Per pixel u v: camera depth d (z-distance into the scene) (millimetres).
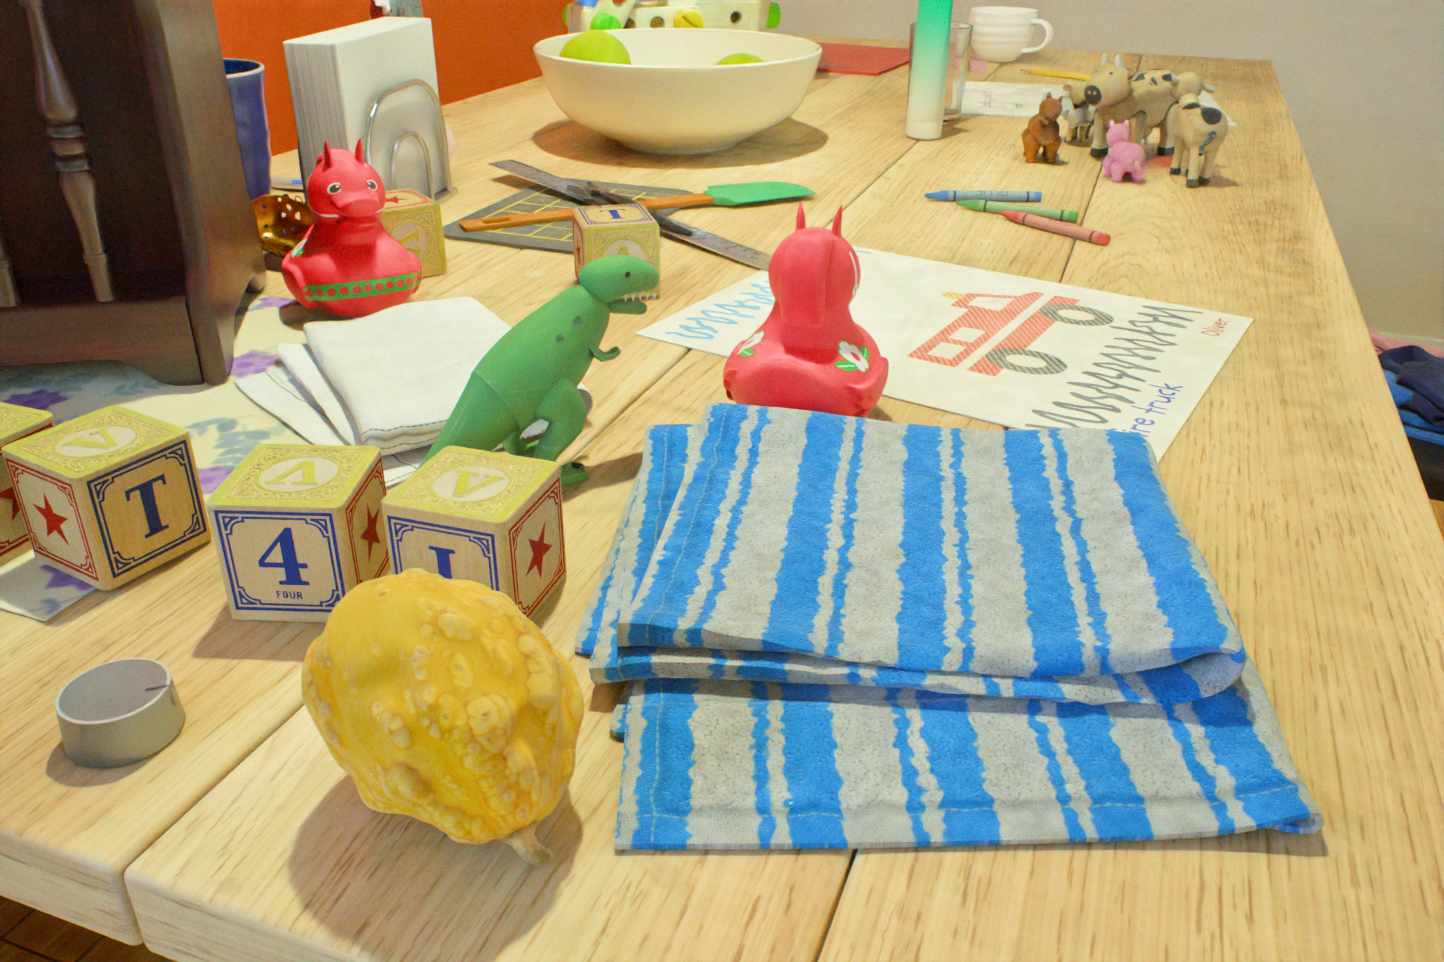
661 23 1316
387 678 271
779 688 343
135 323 536
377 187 616
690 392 556
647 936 271
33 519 402
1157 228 823
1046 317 652
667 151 1021
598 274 456
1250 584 409
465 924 274
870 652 340
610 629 364
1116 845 298
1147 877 288
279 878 286
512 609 289
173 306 536
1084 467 443
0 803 308
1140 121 990
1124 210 867
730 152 1036
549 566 393
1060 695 334
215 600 395
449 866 290
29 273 589
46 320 526
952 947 269
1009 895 283
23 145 562
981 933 273
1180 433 519
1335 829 304
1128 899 282
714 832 297
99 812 305
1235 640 329
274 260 739
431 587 286
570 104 987
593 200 839
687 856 294
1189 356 600
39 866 300
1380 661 369
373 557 394
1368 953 269
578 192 854
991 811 303
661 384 565
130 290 571
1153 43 2328
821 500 425
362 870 289
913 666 339
